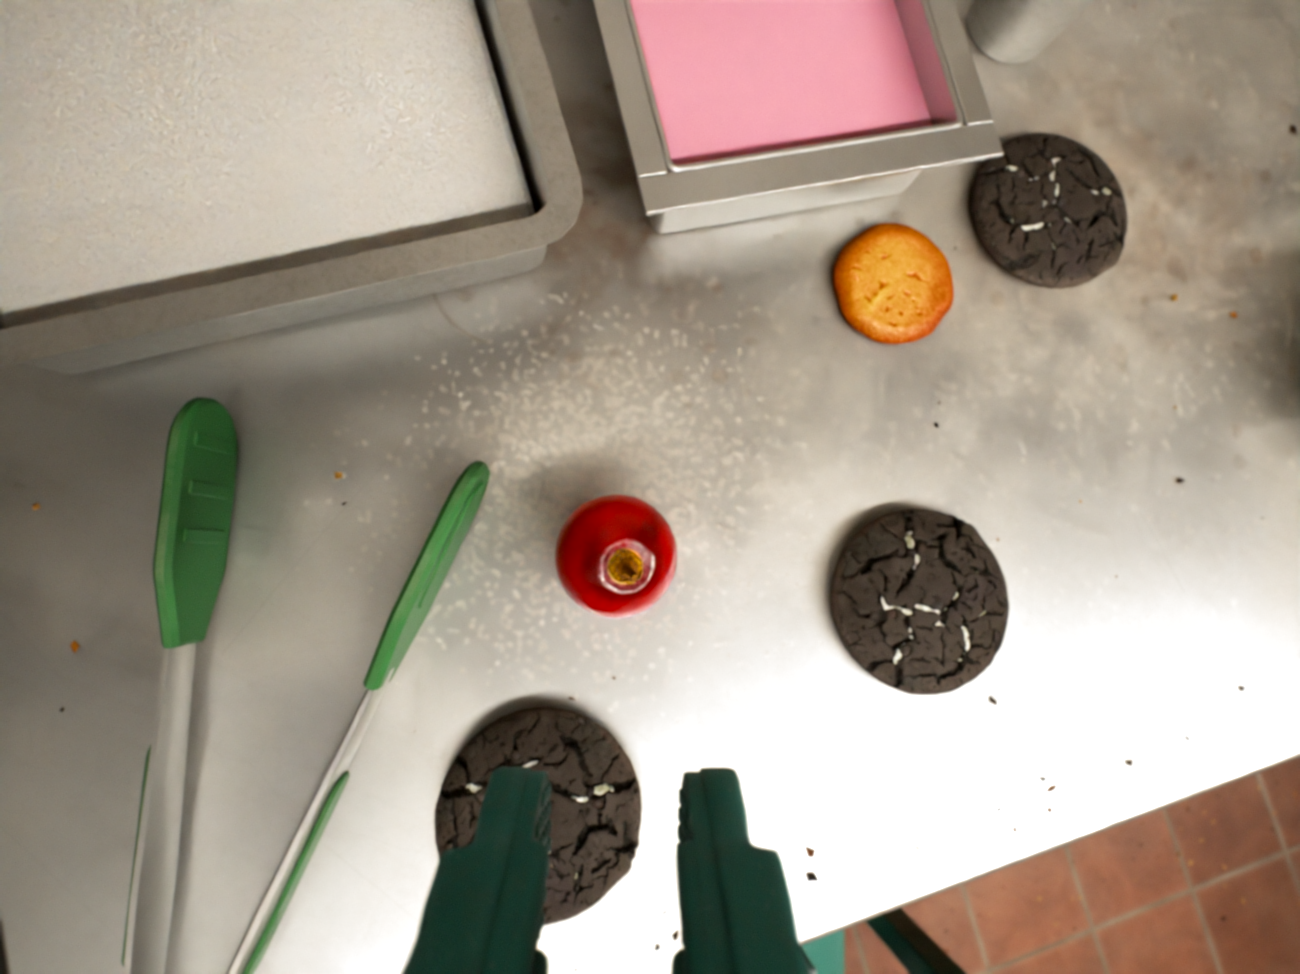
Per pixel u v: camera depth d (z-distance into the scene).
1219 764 0.367
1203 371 0.402
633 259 0.373
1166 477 0.389
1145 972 1.237
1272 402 0.405
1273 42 0.445
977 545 0.357
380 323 0.352
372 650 0.328
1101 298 0.402
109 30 0.322
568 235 0.371
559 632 0.339
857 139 0.329
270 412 0.339
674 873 0.328
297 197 0.320
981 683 0.359
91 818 0.305
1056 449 0.384
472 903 0.107
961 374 0.385
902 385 0.379
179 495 0.285
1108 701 0.366
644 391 0.362
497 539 0.342
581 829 0.310
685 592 0.349
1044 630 0.368
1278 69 0.442
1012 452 0.381
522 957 0.100
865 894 0.337
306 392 0.343
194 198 0.315
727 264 0.378
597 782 0.315
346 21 0.336
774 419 0.368
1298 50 0.446
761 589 0.354
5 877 0.298
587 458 0.354
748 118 0.347
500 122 0.337
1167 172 0.420
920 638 0.341
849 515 0.365
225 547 0.323
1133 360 0.398
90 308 0.302
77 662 0.313
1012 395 0.386
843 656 0.353
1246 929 1.269
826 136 0.350
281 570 0.329
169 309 0.278
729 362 0.370
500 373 0.355
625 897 0.324
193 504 0.295
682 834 0.143
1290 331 0.413
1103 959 1.232
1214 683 0.374
